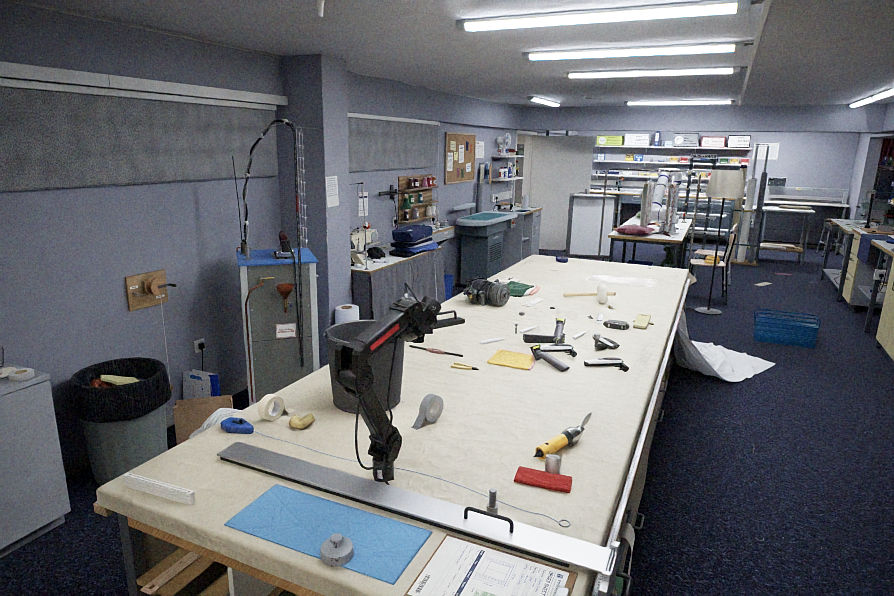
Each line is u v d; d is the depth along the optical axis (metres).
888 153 11.947
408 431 1.945
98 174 3.022
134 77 3.113
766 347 5.407
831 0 2.311
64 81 2.752
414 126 5.995
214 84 3.596
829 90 5.672
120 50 3.024
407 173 6.092
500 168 8.235
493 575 1.295
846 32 2.920
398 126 5.704
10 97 2.615
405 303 1.628
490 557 1.351
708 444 3.605
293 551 1.365
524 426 1.996
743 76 4.728
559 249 10.251
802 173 10.876
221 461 1.742
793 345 5.463
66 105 2.837
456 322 3.101
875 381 4.650
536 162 9.997
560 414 2.092
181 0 2.516
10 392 2.418
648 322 3.135
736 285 7.869
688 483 3.180
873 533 2.791
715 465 3.366
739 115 7.695
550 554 1.338
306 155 4.185
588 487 1.645
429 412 1.985
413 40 3.376
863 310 6.740
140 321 3.422
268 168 4.144
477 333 2.974
